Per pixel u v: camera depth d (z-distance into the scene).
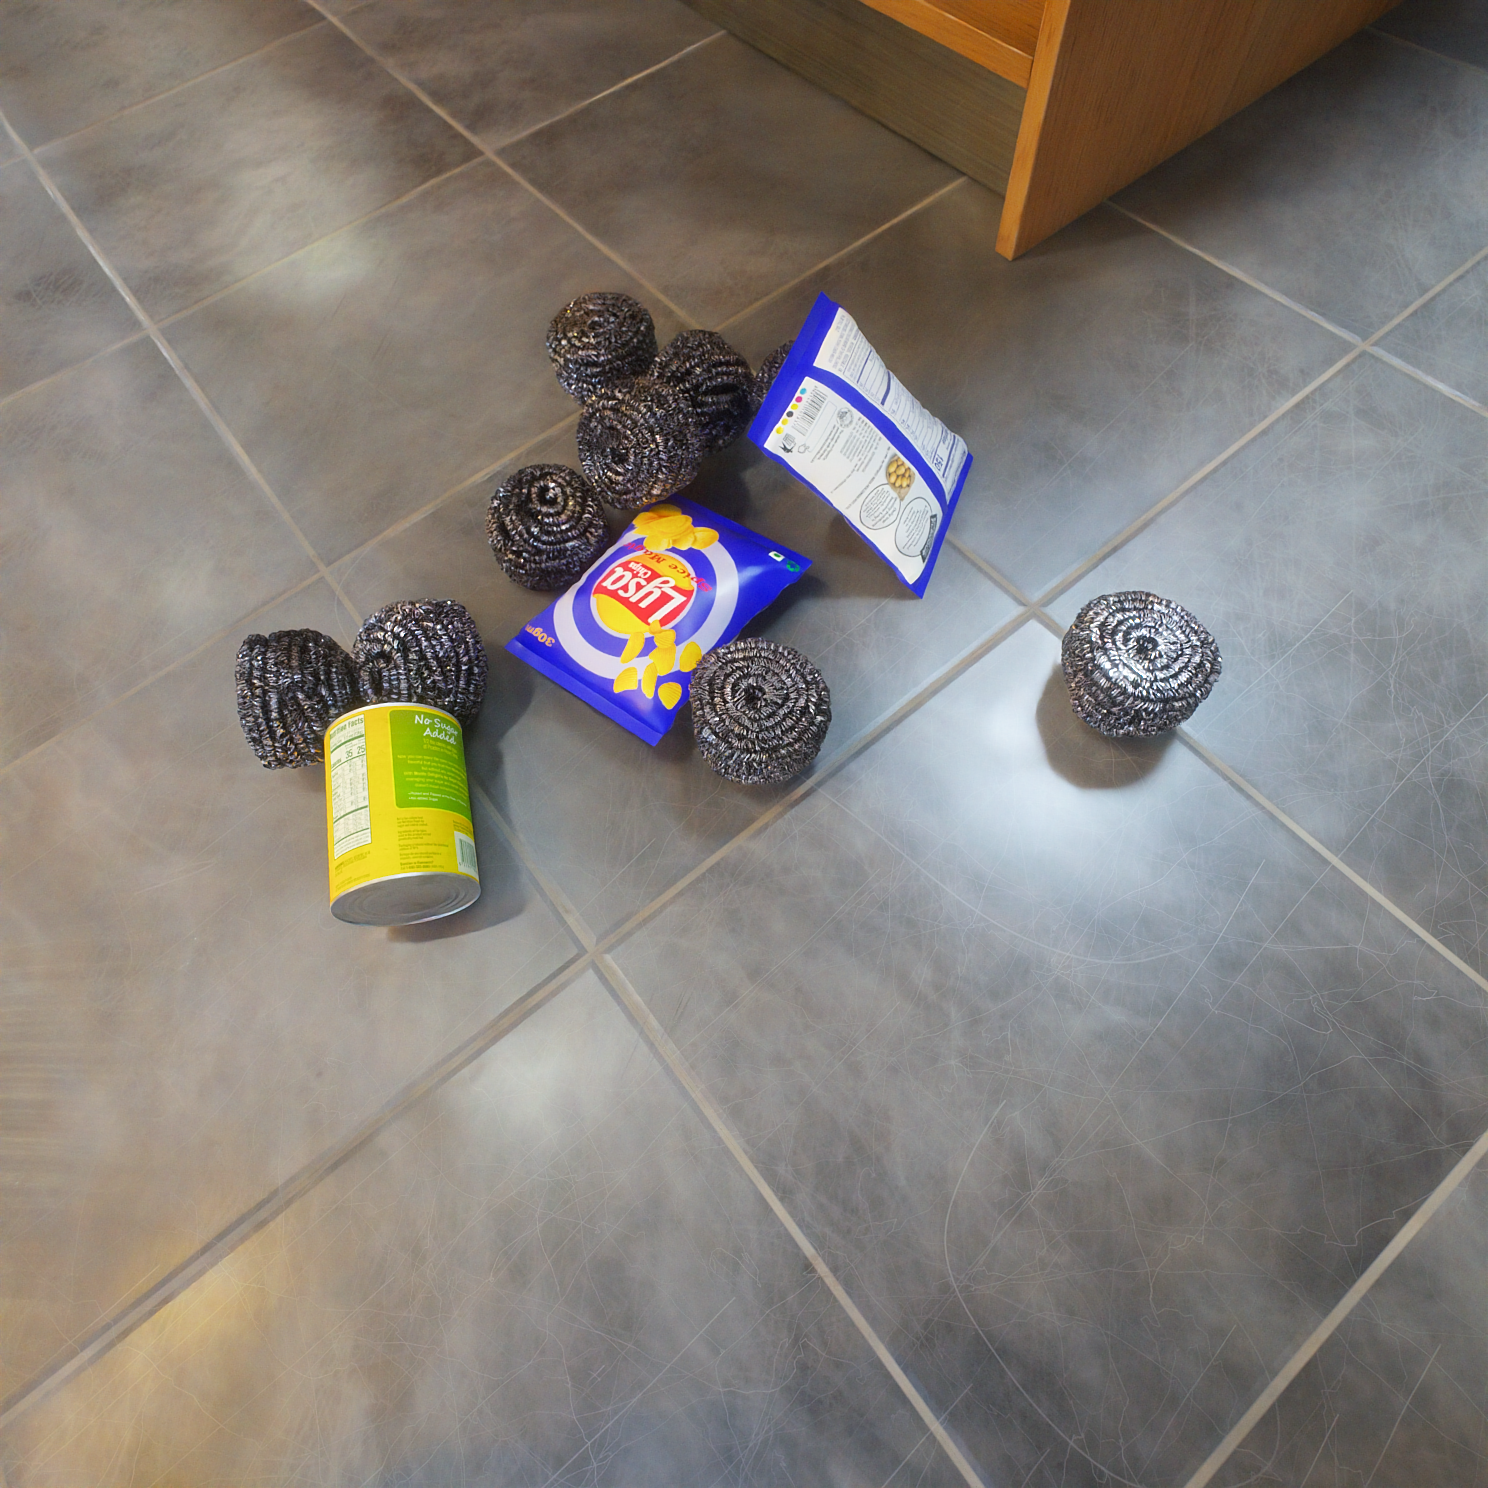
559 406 0.671
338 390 0.698
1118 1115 0.429
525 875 0.506
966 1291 0.401
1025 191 0.656
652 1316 0.405
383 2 0.969
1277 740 0.510
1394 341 0.640
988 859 0.491
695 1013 0.465
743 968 0.474
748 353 0.682
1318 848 0.480
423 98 0.878
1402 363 0.630
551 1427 0.390
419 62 0.909
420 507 0.636
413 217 0.792
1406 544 0.562
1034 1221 0.412
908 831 0.501
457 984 0.480
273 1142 0.451
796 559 0.560
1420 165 0.722
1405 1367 0.379
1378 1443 0.369
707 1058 0.454
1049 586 0.568
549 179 0.803
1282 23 0.718
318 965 0.491
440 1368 0.402
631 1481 0.379
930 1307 0.399
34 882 0.526
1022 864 0.488
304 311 0.745
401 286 0.750
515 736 0.547
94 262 0.796
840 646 0.559
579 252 0.752
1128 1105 0.431
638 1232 0.421
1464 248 0.676
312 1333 0.412
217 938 0.502
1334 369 0.632
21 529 0.655
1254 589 0.556
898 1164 0.426
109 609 0.615
